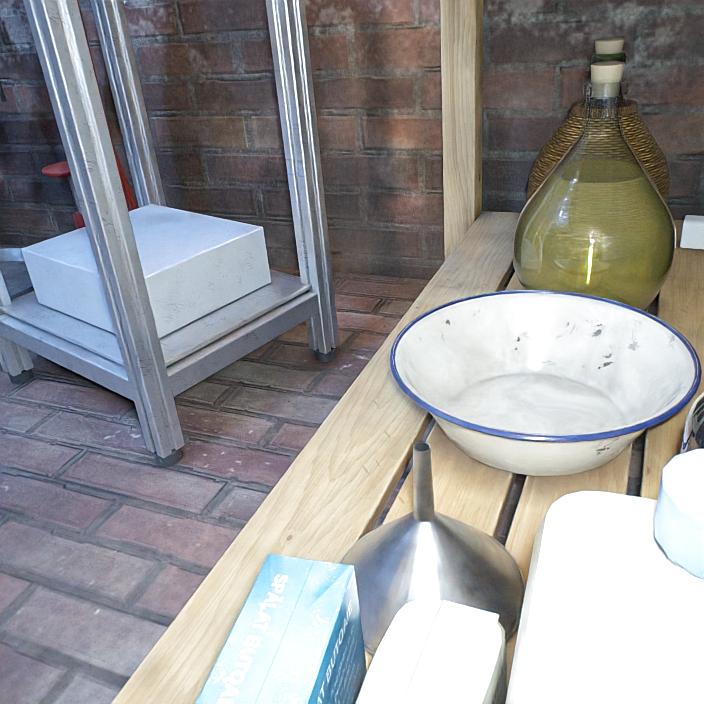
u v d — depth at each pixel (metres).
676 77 1.169
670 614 0.223
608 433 0.569
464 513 0.624
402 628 0.341
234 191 1.620
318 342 1.234
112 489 0.985
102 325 1.090
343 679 0.356
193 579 0.824
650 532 0.255
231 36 1.442
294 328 1.381
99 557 0.869
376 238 1.535
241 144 1.554
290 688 0.307
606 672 0.207
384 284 1.535
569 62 1.224
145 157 1.360
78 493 0.984
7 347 1.234
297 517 0.637
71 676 0.722
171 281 1.040
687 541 0.224
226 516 0.916
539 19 1.208
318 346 1.250
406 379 0.674
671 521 0.229
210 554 0.858
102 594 0.816
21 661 0.743
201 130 1.576
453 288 1.048
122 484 0.992
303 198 1.105
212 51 1.474
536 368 0.816
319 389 1.173
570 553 0.250
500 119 1.313
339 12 1.333
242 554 0.602
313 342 1.243
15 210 1.929
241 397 1.172
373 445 0.723
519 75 1.264
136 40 1.532
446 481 0.664
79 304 1.110
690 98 1.176
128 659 0.734
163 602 0.797
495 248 1.175
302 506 0.649
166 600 0.799
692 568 0.226
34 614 0.798
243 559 0.597
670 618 0.222
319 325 1.212
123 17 1.246
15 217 1.942
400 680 0.316
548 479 0.655
